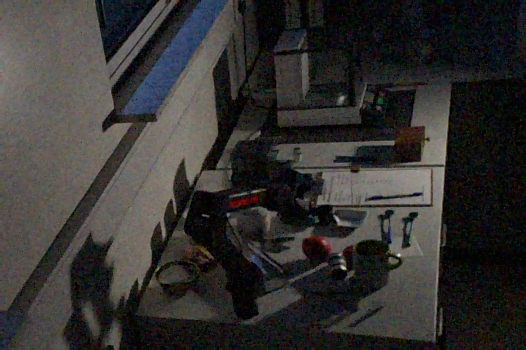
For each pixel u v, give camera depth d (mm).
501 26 3426
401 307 2140
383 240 2394
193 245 2582
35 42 1811
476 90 3193
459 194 3425
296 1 3583
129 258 2381
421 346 2035
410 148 2699
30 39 1789
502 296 3406
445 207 3444
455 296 3461
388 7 3796
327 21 3625
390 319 2111
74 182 2017
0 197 1682
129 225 2376
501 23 3450
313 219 2562
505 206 3380
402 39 3556
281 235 2528
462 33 3460
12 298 1737
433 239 2349
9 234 1720
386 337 2061
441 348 2449
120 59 2419
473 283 3506
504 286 3453
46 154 1872
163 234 2663
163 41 2643
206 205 2049
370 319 2126
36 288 1765
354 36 2910
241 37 3550
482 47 3307
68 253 1881
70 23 1975
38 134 1833
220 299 2327
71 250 1900
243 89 3518
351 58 2872
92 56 2101
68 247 1881
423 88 3134
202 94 3037
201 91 3024
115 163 2189
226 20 3126
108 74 2338
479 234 3483
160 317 2322
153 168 2415
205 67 2890
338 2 3863
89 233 1991
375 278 2208
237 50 3495
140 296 2473
